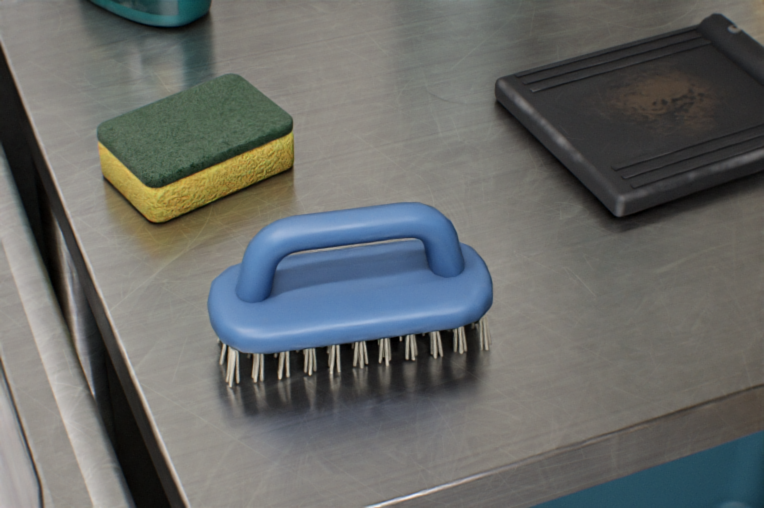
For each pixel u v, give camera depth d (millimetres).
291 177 872
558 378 749
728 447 1526
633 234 837
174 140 844
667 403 737
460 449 712
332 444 714
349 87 944
